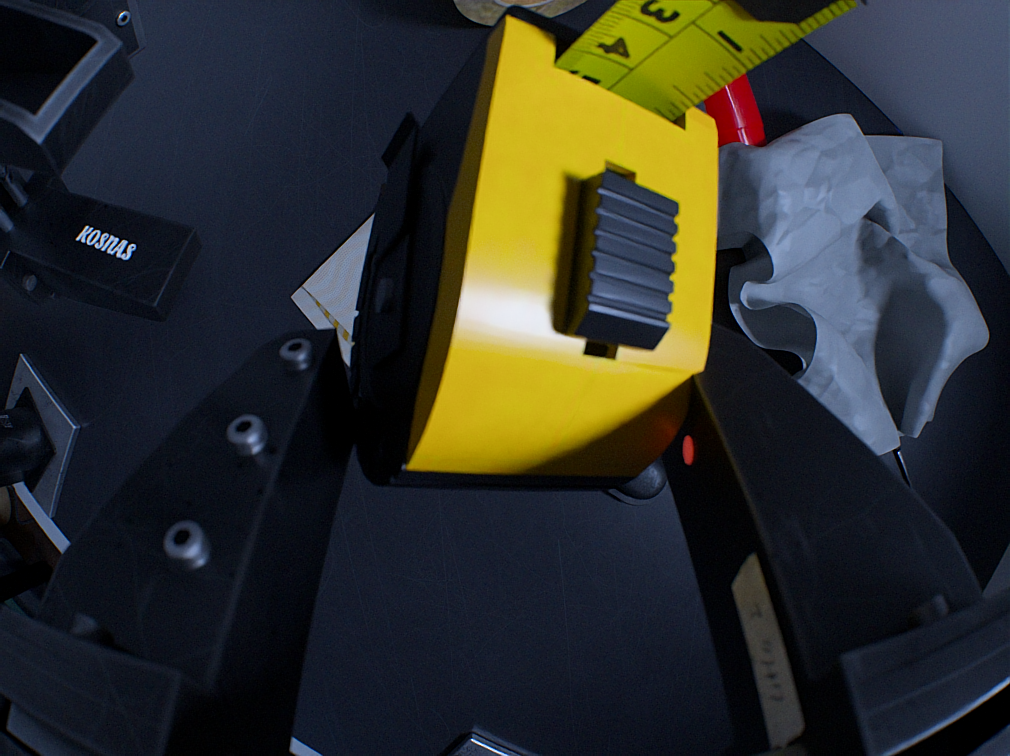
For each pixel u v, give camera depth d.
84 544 0.054
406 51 0.398
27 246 0.104
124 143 0.395
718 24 0.062
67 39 0.051
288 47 0.395
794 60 0.403
